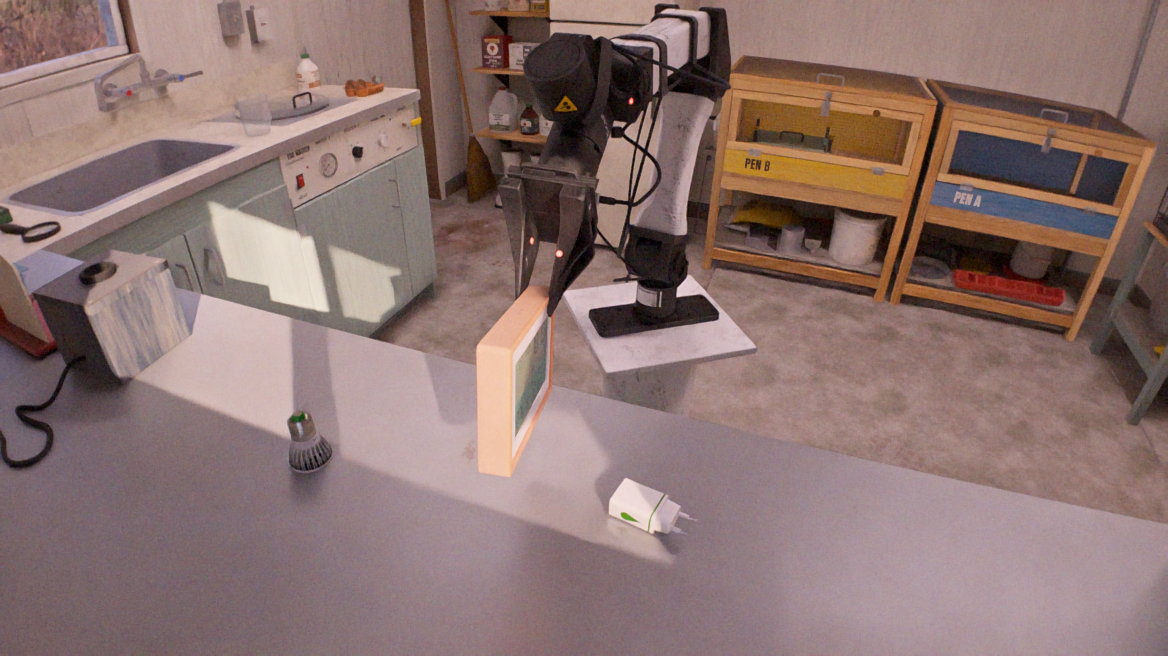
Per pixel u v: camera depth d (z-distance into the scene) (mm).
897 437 1968
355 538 554
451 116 3606
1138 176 2042
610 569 531
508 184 526
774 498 600
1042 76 2495
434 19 3218
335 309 2058
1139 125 2410
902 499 594
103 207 1276
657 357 882
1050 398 2127
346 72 2826
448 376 765
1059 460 1849
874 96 2311
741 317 2601
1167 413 2028
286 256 1791
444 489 608
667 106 822
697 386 2203
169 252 1404
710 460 645
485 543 554
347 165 1986
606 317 953
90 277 713
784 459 646
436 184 3670
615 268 2968
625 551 548
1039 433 1965
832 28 2756
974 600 490
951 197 2381
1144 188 2526
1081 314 2387
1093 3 2257
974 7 2468
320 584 510
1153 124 2381
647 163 2786
